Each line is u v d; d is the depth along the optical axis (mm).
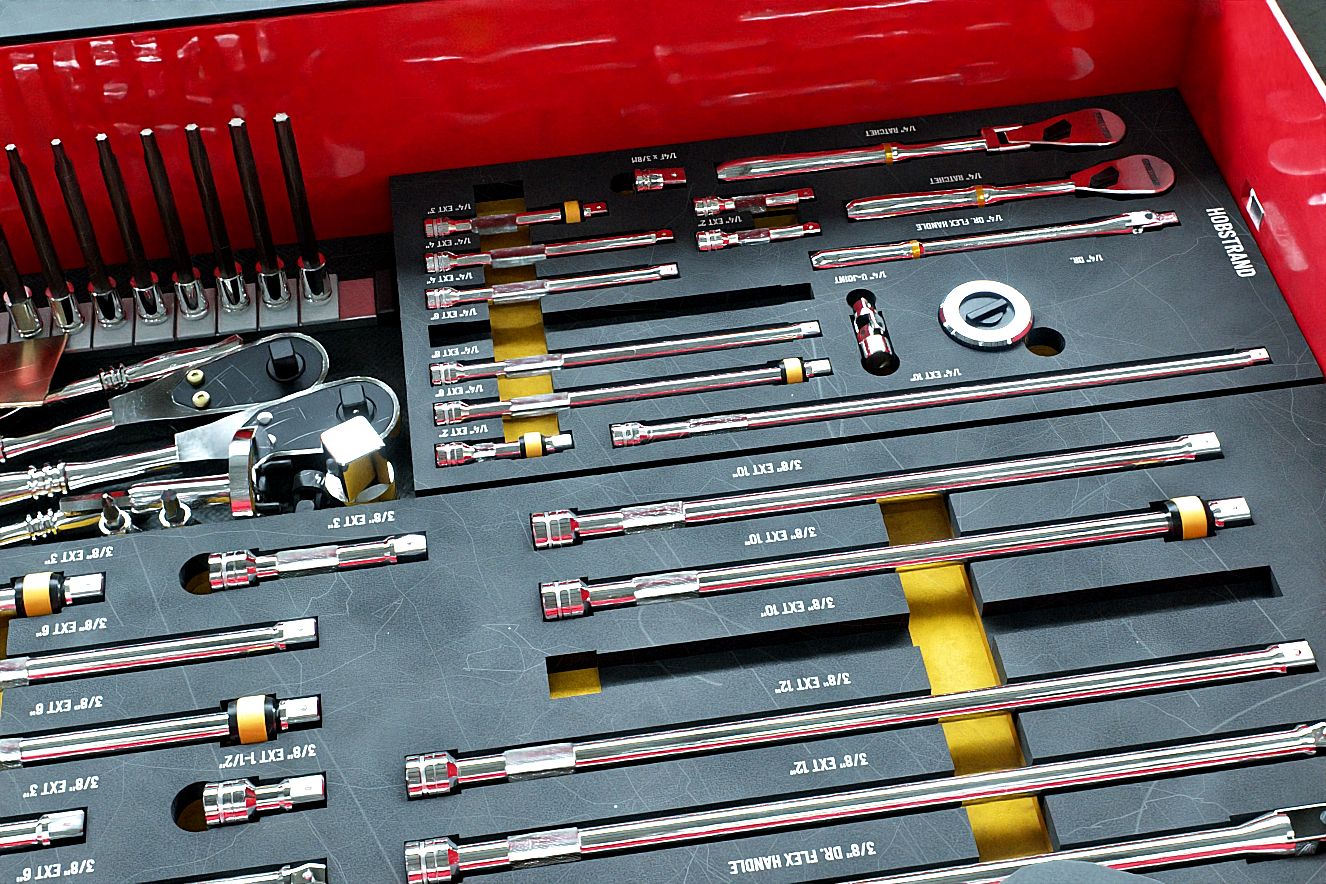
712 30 817
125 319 824
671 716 662
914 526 734
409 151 841
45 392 777
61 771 654
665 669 685
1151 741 651
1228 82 818
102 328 824
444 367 767
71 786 650
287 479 778
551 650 681
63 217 840
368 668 678
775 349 774
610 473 734
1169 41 856
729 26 817
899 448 738
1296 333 773
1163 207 823
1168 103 868
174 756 656
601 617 690
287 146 768
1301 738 646
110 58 785
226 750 657
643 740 652
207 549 715
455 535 716
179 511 732
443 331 791
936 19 829
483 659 679
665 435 746
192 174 833
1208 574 697
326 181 846
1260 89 786
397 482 776
